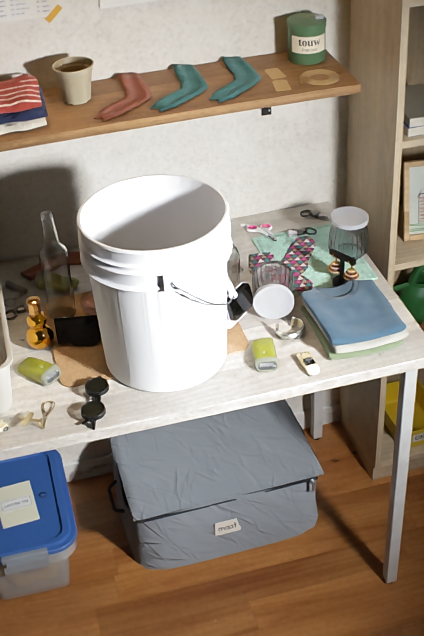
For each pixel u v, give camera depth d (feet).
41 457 9.208
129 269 6.237
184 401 6.782
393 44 7.185
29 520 8.575
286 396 6.874
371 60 7.656
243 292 7.315
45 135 6.914
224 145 8.276
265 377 6.944
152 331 6.518
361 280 7.520
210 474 8.894
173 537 8.737
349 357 7.031
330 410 10.274
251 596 8.646
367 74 7.795
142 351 6.641
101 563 9.022
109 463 9.872
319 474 8.818
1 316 6.945
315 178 8.694
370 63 7.688
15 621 8.531
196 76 7.548
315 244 8.250
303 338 7.276
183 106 7.169
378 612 8.433
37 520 8.578
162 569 8.936
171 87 7.455
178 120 7.122
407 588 8.621
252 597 8.636
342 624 8.355
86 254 6.438
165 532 8.674
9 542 8.386
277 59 7.800
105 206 6.854
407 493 9.529
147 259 6.167
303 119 8.334
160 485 8.804
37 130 6.977
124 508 8.872
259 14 7.706
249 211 8.705
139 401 6.804
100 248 6.255
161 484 8.813
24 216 8.150
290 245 8.254
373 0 7.373
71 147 7.919
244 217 8.687
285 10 7.743
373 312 7.175
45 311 7.680
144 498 8.691
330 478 9.746
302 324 7.316
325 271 7.934
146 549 8.791
